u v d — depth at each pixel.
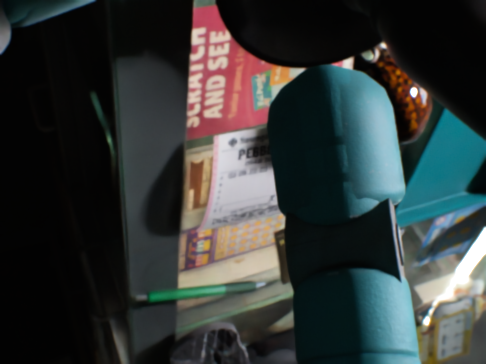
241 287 0.569
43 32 0.752
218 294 0.557
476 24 0.241
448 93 0.248
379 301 0.102
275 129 0.116
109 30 0.320
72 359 1.547
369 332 0.099
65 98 0.848
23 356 1.539
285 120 0.113
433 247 0.701
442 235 0.684
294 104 0.112
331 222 0.109
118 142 0.385
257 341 0.703
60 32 0.762
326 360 0.100
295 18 0.350
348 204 0.107
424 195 0.579
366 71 0.395
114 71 0.339
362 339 0.099
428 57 0.252
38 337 1.575
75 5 0.099
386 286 0.103
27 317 1.608
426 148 0.485
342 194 0.108
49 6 0.091
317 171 0.109
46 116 1.094
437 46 0.248
